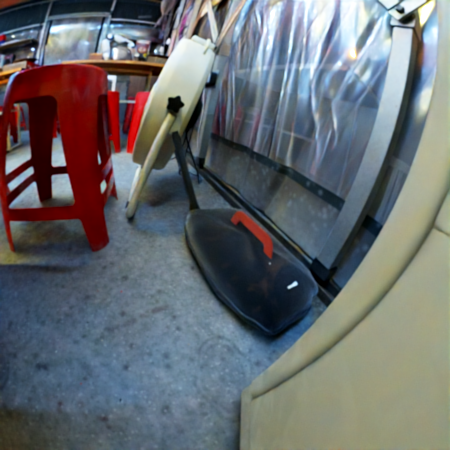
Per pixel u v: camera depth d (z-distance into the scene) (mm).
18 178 667
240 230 505
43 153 486
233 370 292
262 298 343
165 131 469
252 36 2525
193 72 453
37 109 372
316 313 437
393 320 53
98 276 392
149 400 214
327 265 462
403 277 56
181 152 522
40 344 211
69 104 281
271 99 2469
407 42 169
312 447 56
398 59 207
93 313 313
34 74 196
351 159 1628
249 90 2866
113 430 151
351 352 69
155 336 317
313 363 97
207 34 1687
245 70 1381
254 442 112
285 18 1822
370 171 341
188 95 472
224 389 258
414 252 55
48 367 186
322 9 1298
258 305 339
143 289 402
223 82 3559
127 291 384
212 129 4160
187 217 586
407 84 221
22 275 303
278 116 1123
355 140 1549
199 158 1152
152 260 485
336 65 714
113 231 541
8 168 741
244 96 3008
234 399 244
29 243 387
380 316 61
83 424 138
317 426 63
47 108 405
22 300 257
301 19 1615
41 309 266
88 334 273
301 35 1720
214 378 273
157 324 340
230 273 385
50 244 416
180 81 447
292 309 342
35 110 367
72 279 358
